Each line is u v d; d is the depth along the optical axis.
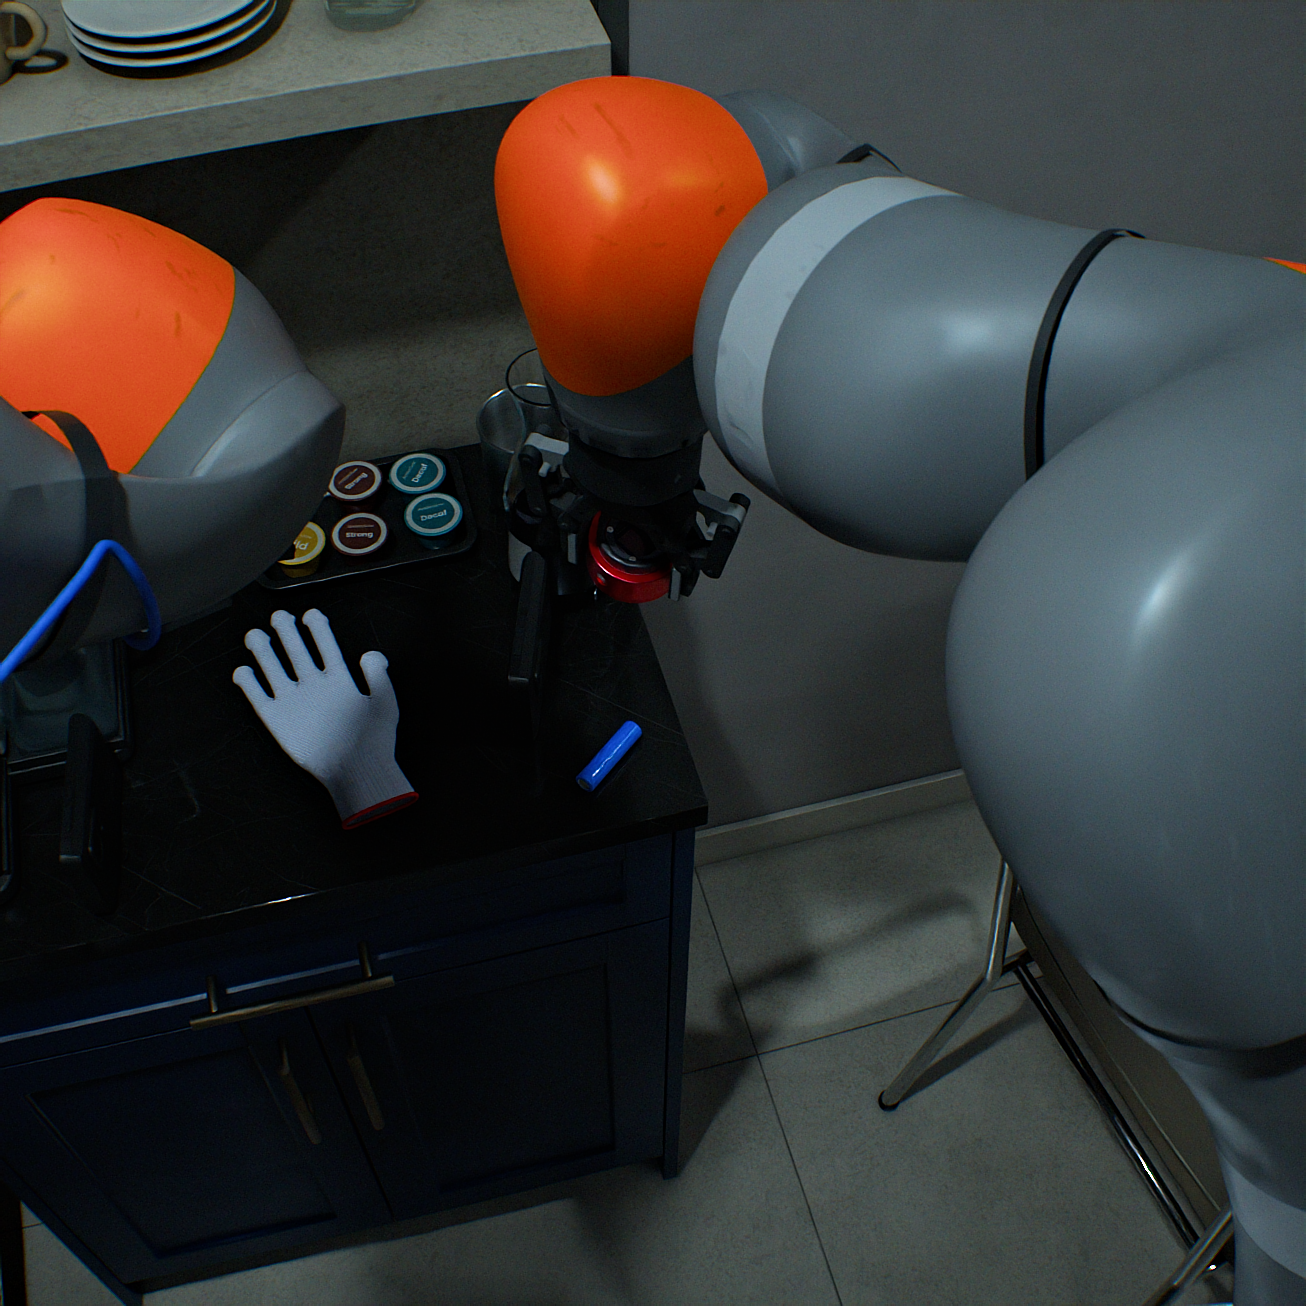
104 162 0.948
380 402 1.432
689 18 1.209
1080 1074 1.668
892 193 0.546
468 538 1.379
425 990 1.373
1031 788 0.390
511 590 1.371
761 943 2.158
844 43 1.264
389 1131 1.592
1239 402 0.388
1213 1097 0.447
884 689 2.032
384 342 1.379
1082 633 0.372
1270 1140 0.443
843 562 1.804
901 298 0.509
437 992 1.382
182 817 1.222
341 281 1.315
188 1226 1.676
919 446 0.511
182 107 0.938
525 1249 1.888
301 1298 1.843
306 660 1.305
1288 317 0.431
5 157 0.925
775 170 0.699
